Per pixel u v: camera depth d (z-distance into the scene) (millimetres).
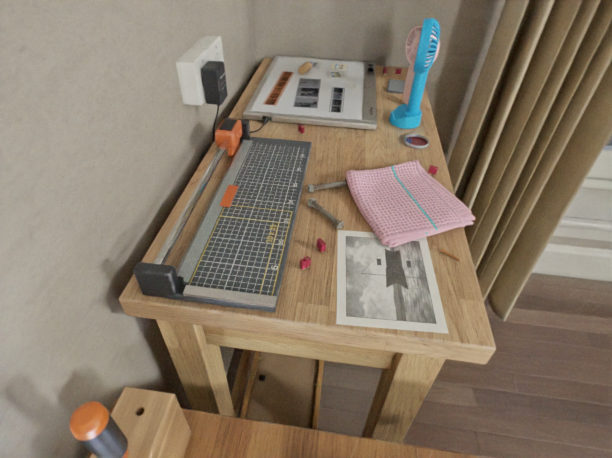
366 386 1310
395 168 732
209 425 515
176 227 558
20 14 365
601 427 1225
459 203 676
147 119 620
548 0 793
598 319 1533
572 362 1393
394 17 1140
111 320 575
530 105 940
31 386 428
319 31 1193
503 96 994
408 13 1128
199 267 546
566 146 1077
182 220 571
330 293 536
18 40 365
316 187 701
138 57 575
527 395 1298
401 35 1169
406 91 978
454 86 1246
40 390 442
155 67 628
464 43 1160
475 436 1198
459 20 1122
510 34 860
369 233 628
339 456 490
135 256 626
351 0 1126
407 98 980
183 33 718
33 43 383
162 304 517
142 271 488
